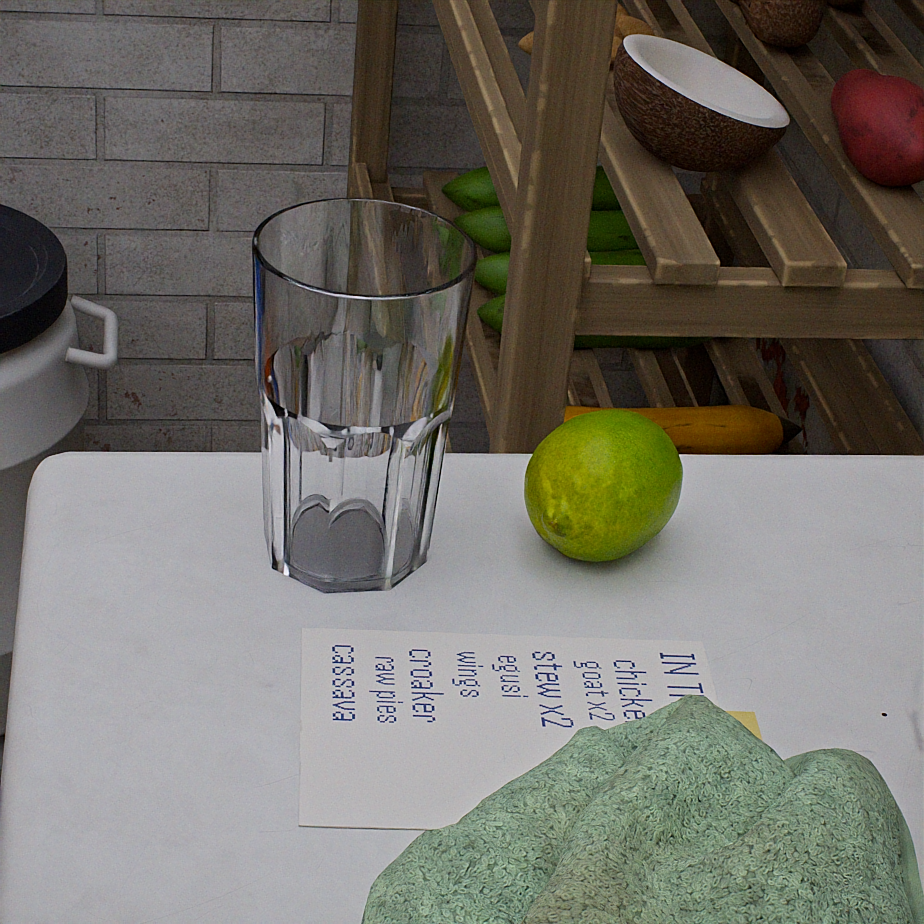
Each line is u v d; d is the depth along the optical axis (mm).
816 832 601
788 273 1109
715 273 1104
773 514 834
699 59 1233
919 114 1170
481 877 599
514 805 626
